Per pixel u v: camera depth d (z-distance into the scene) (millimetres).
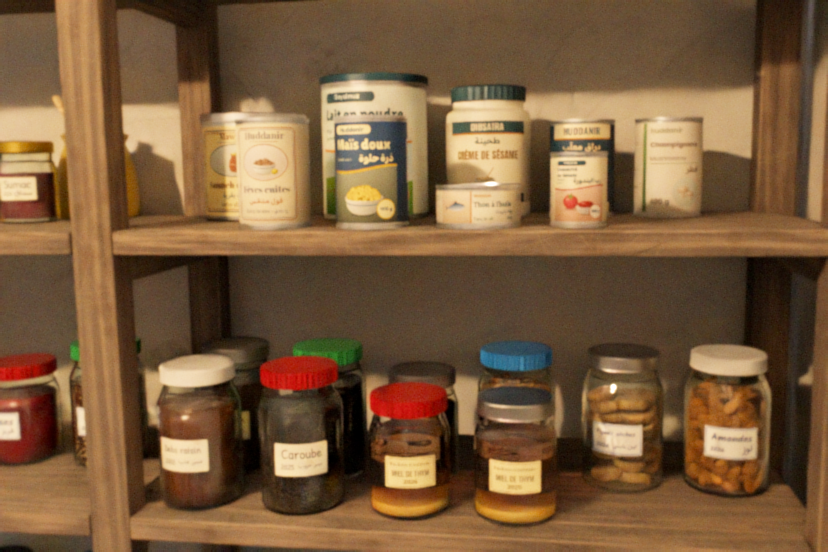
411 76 937
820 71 964
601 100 1057
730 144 1040
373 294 1135
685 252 744
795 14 954
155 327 1189
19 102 1176
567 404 1114
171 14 981
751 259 1010
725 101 1035
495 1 1061
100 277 834
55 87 1165
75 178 825
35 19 1157
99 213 826
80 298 841
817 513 764
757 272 997
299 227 833
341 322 1147
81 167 822
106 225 826
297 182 827
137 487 883
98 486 865
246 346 977
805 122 1018
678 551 780
